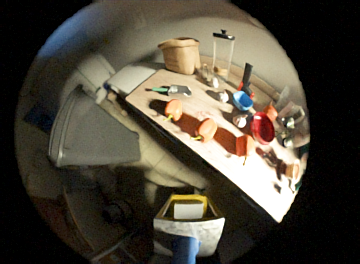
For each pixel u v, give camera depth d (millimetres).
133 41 676
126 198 1096
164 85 494
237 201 629
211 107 348
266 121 202
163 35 454
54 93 928
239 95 303
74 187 743
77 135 387
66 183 636
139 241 503
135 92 555
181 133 346
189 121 356
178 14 199
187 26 278
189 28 289
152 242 576
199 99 383
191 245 164
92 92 1948
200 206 582
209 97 371
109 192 1210
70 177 837
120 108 1643
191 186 947
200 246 169
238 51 229
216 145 286
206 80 420
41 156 436
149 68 731
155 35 485
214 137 299
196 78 447
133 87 650
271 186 115
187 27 287
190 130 340
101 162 573
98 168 1384
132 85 671
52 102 981
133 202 1044
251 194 156
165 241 246
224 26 140
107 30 537
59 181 569
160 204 947
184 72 458
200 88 408
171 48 337
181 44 275
